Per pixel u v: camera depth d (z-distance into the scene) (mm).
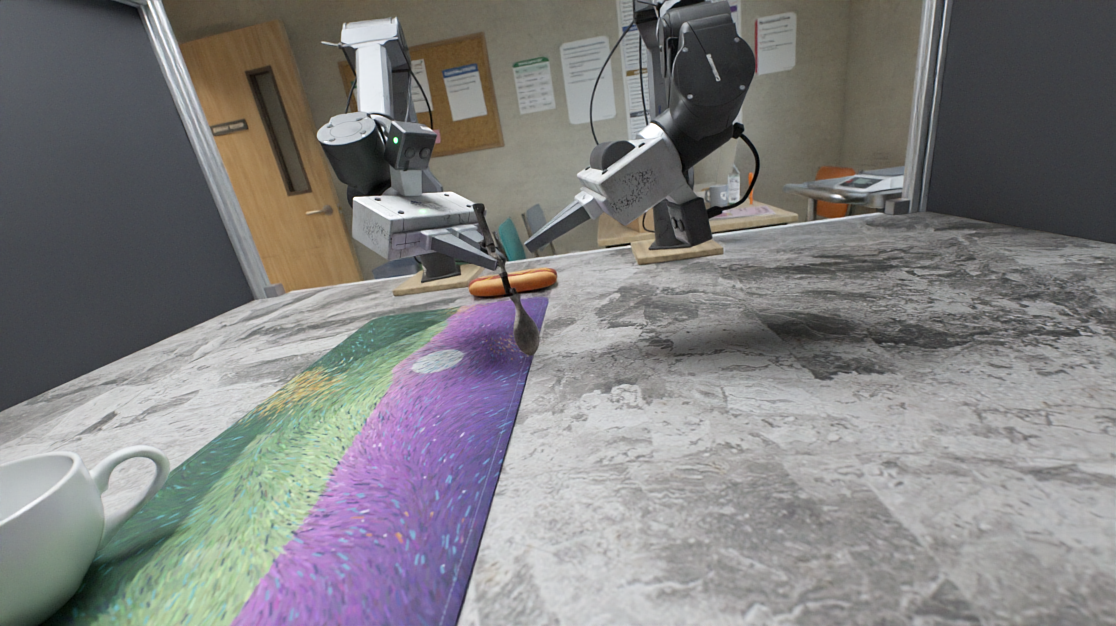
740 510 235
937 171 776
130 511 269
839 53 2314
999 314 397
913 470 243
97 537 246
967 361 334
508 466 299
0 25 587
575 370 419
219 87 2512
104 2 725
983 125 673
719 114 319
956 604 174
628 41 2383
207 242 871
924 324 401
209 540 270
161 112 805
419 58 2502
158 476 280
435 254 817
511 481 285
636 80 2448
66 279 632
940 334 379
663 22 374
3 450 440
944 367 331
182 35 2580
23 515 208
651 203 345
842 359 365
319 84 2610
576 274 761
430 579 220
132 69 760
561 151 2622
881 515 219
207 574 244
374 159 439
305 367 534
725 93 305
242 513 289
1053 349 331
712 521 231
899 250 618
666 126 367
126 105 744
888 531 210
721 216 1731
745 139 391
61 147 643
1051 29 556
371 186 457
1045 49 567
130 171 739
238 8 2501
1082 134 536
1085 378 293
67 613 232
